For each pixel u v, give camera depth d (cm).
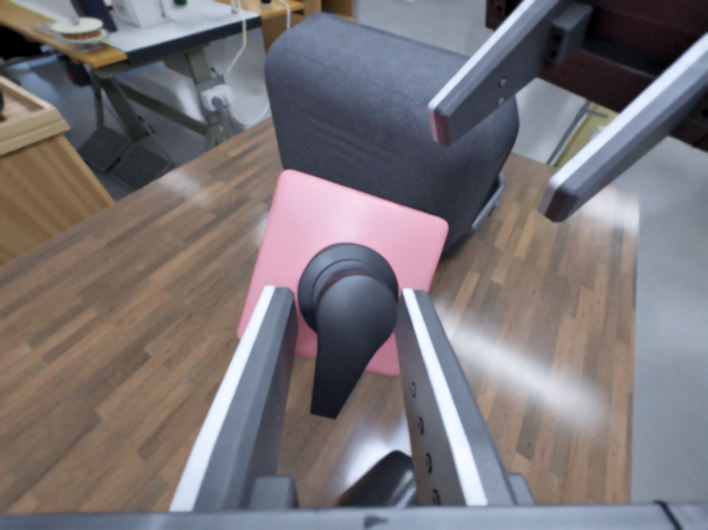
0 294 43.6
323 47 28.5
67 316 42.1
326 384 7.5
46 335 40.3
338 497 31.6
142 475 31.8
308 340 12.7
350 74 27.1
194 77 122.1
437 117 11.2
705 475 100.3
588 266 53.6
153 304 44.0
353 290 7.1
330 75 28.1
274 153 69.2
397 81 25.5
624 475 34.4
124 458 32.6
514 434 36.3
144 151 164.3
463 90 10.7
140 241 51.1
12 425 33.9
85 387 36.7
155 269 47.8
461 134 12.2
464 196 28.7
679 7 8.6
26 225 76.2
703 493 97.1
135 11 104.5
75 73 103.4
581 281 51.4
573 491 33.2
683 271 156.1
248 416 5.3
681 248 166.5
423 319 8.0
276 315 7.9
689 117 9.4
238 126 217.2
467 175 26.4
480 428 5.3
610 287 51.0
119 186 170.5
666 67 10.2
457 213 30.7
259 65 286.5
